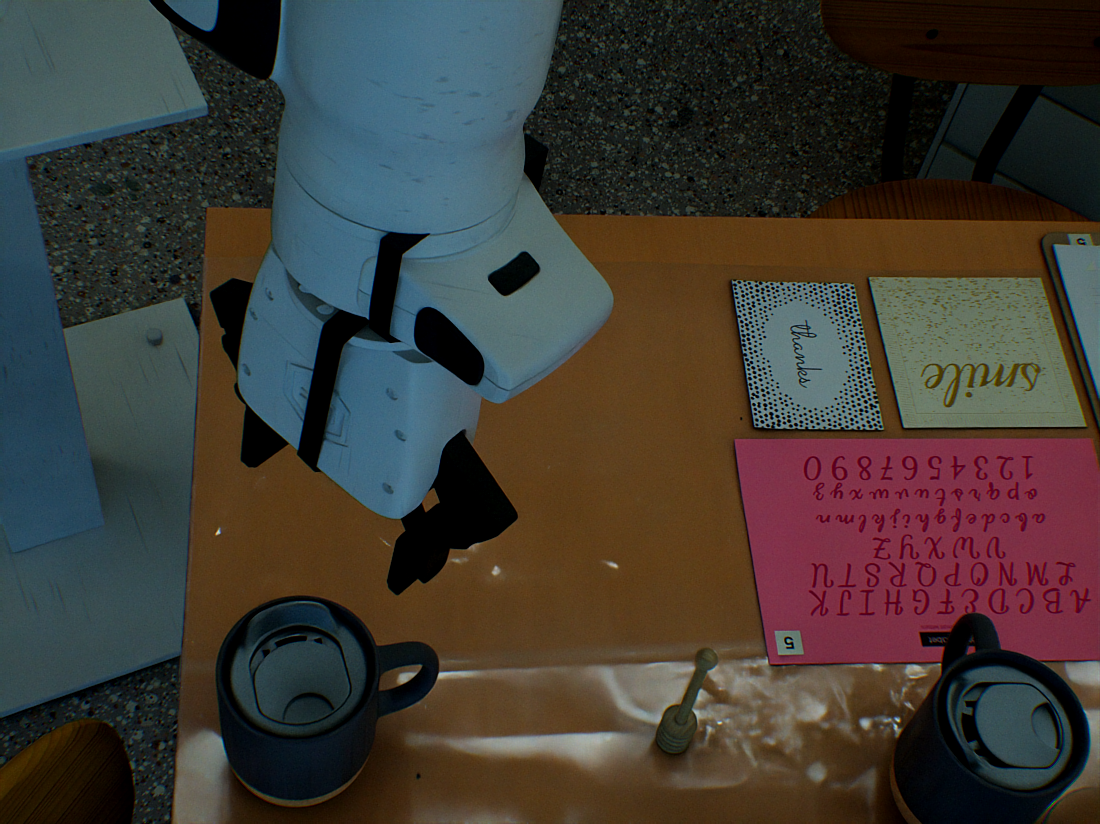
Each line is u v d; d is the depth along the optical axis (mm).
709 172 2277
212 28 565
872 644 1039
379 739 971
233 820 936
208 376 1096
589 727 989
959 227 1242
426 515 713
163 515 1879
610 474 1088
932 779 915
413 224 575
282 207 602
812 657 1030
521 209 616
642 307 1168
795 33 2446
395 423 657
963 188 1680
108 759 981
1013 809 895
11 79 1227
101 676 1766
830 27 1487
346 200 572
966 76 1558
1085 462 1133
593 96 2332
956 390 1155
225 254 1153
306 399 688
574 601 1034
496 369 584
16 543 1819
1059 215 1673
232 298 729
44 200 2123
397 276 579
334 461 699
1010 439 1134
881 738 1006
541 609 1029
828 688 1021
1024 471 1124
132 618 1806
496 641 1013
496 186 584
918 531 1089
